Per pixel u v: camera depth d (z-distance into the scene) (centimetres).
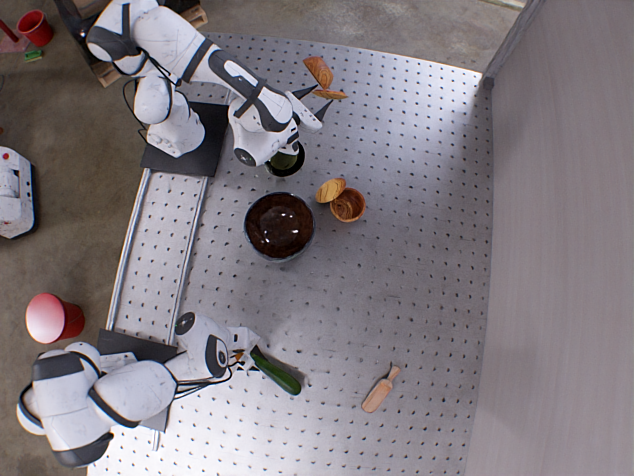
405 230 137.3
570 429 70.8
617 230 69.4
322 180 140.9
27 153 237.5
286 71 152.1
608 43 73.9
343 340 127.5
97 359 88.9
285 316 128.8
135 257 131.9
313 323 128.5
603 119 76.7
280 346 126.4
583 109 85.5
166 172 140.0
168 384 71.2
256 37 156.3
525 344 100.8
